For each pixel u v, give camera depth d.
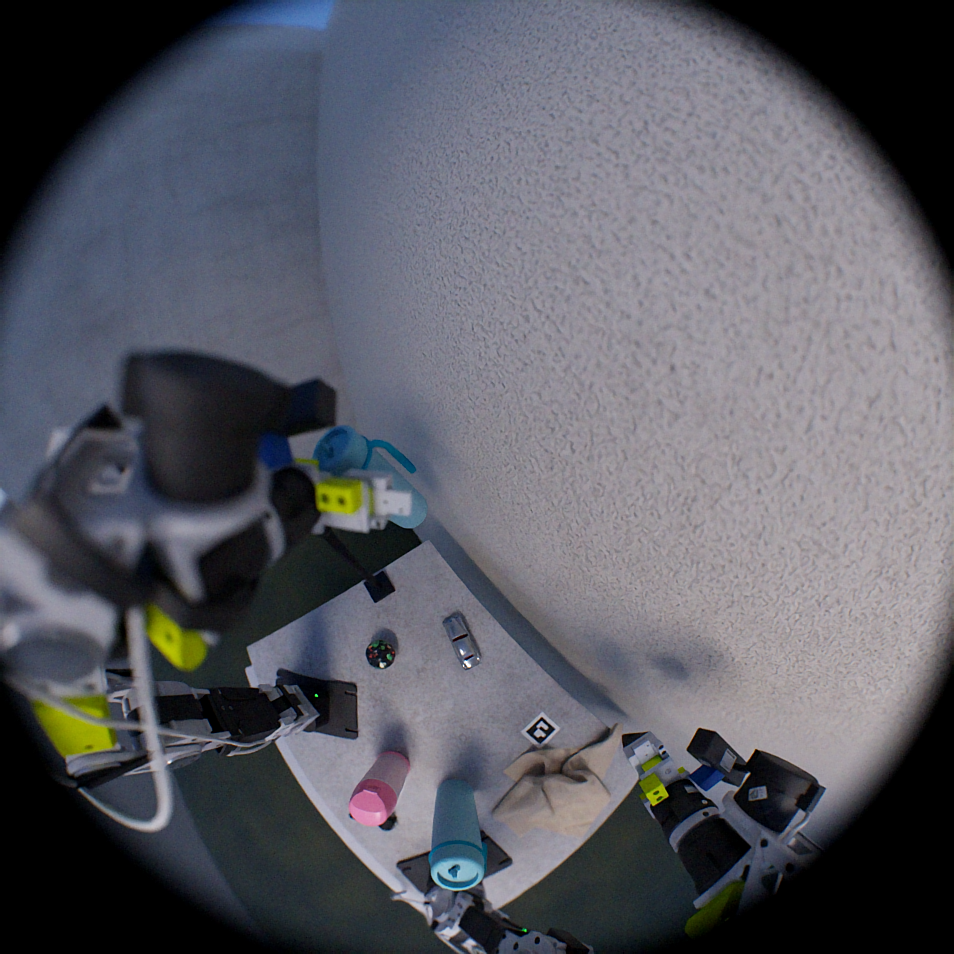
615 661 0.345
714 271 0.072
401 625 0.448
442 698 0.345
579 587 0.354
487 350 0.292
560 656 0.555
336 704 0.292
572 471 0.272
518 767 0.235
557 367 0.225
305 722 0.196
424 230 0.251
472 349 0.313
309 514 0.137
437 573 0.545
